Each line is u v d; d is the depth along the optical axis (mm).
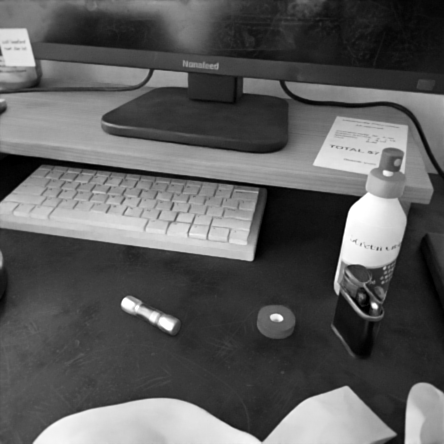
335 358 341
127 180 539
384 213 344
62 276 417
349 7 409
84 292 399
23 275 417
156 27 463
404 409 304
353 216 358
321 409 284
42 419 292
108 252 451
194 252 452
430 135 621
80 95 591
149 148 445
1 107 528
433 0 389
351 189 399
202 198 507
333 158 431
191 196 511
